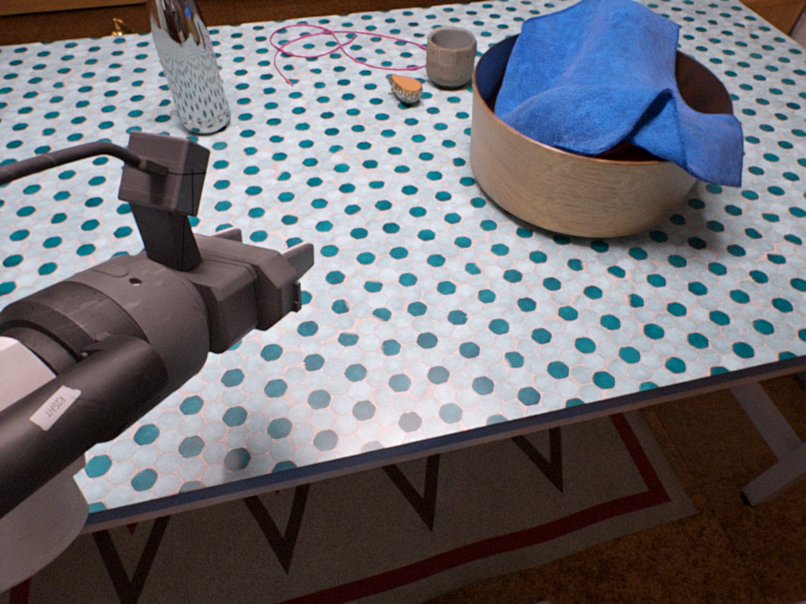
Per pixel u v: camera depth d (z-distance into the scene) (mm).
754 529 1228
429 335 580
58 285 290
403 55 944
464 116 833
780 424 1147
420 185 731
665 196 617
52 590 1126
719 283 632
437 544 1193
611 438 1353
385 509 1237
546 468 1303
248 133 797
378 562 1168
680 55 709
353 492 1260
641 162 562
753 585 1157
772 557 1192
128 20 2681
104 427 240
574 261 650
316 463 493
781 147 797
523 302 610
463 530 1212
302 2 2833
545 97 633
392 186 729
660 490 1274
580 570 1170
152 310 300
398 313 598
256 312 381
